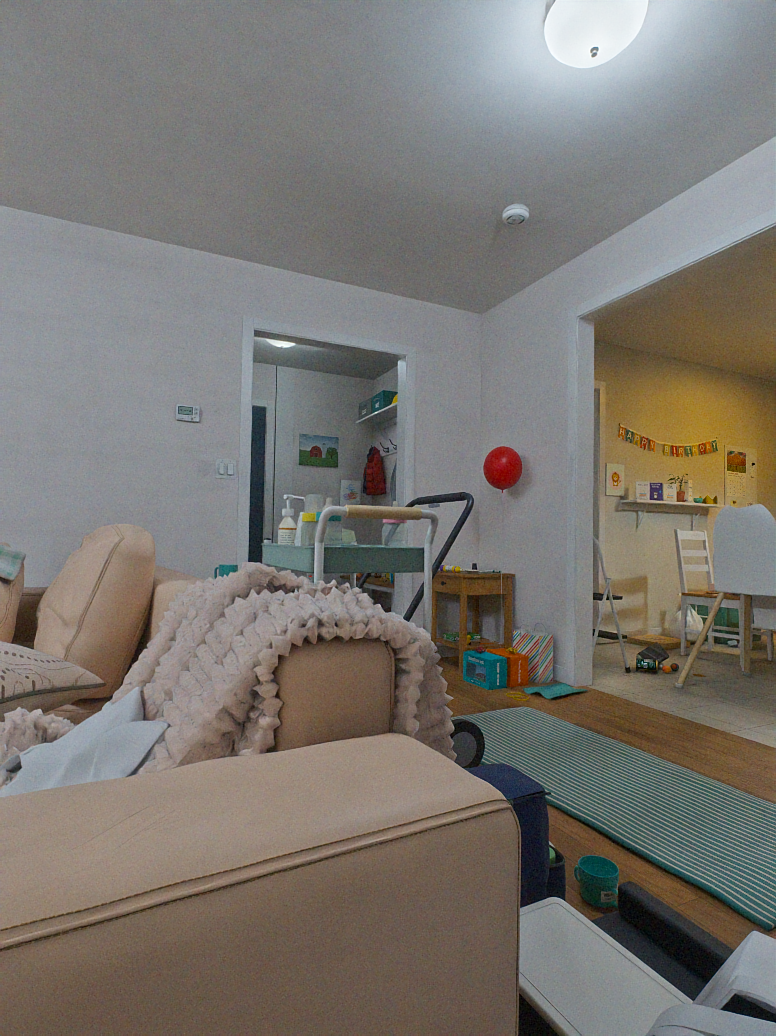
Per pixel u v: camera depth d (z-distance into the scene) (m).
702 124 2.195
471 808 0.475
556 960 0.917
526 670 3.155
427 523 3.842
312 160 2.443
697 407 5.079
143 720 0.756
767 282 3.503
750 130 2.222
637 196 2.657
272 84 2.036
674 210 2.660
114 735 0.675
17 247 2.845
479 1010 0.453
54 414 2.900
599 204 2.725
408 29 1.807
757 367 5.180
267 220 2.911
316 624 0.633
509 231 2.976
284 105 2.134
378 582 4.638
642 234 2.821
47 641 1.387
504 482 3.414
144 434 3.083
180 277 3.182
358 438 5.719
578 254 3.202
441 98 2.088
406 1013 0.417
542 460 3.443
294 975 0.374
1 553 1.760
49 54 1.925
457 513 3.949
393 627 0.671
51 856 0.368
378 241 3.098
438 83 2.019
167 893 0.350
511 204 2.737
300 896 0.381
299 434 5.439
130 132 2.291
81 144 2.367
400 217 2.864
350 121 2.210
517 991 0.490
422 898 0.427
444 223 2.911
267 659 0.607
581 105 2.110
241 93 2.080
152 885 0.351
